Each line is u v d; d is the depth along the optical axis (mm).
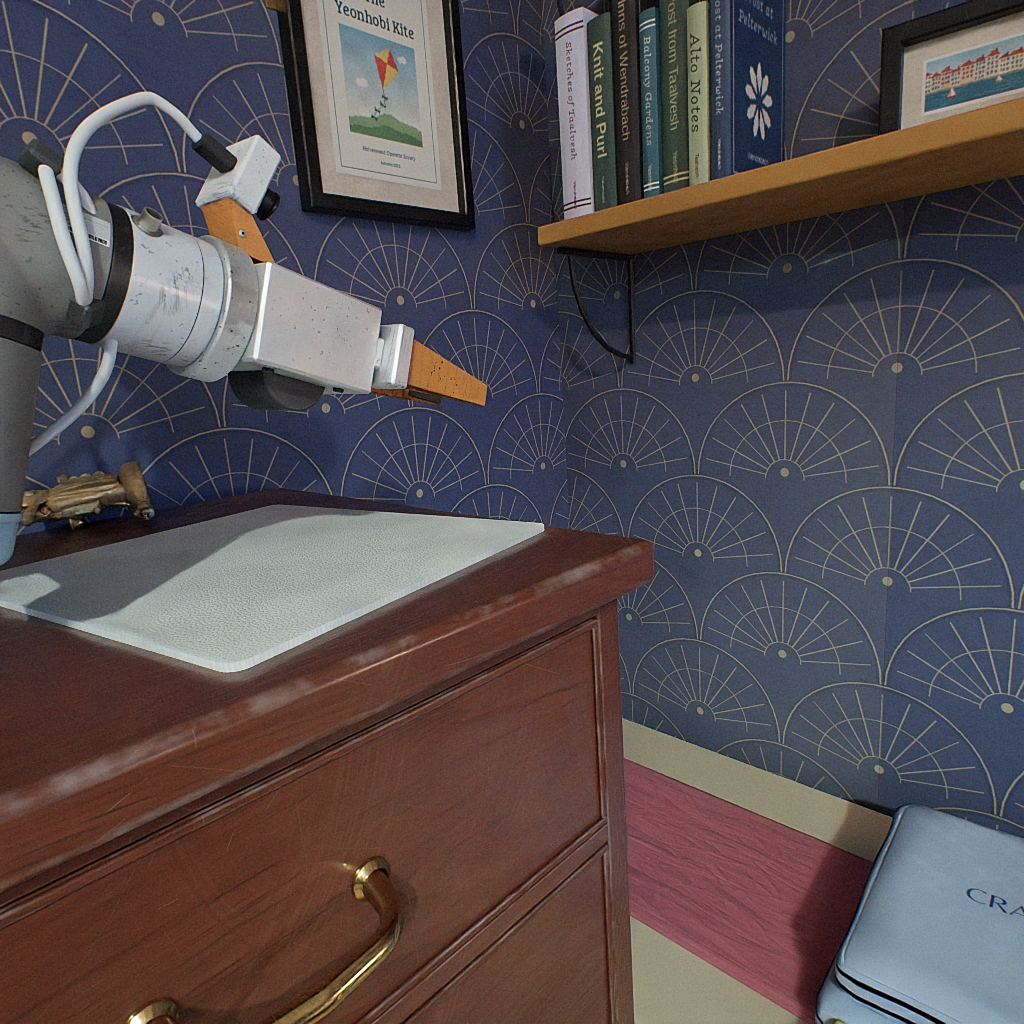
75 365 655
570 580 381
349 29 812
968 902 613
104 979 245
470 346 1010
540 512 1157
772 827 870
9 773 215
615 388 1090
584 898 459
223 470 766
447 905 366
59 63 624
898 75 664
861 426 844
